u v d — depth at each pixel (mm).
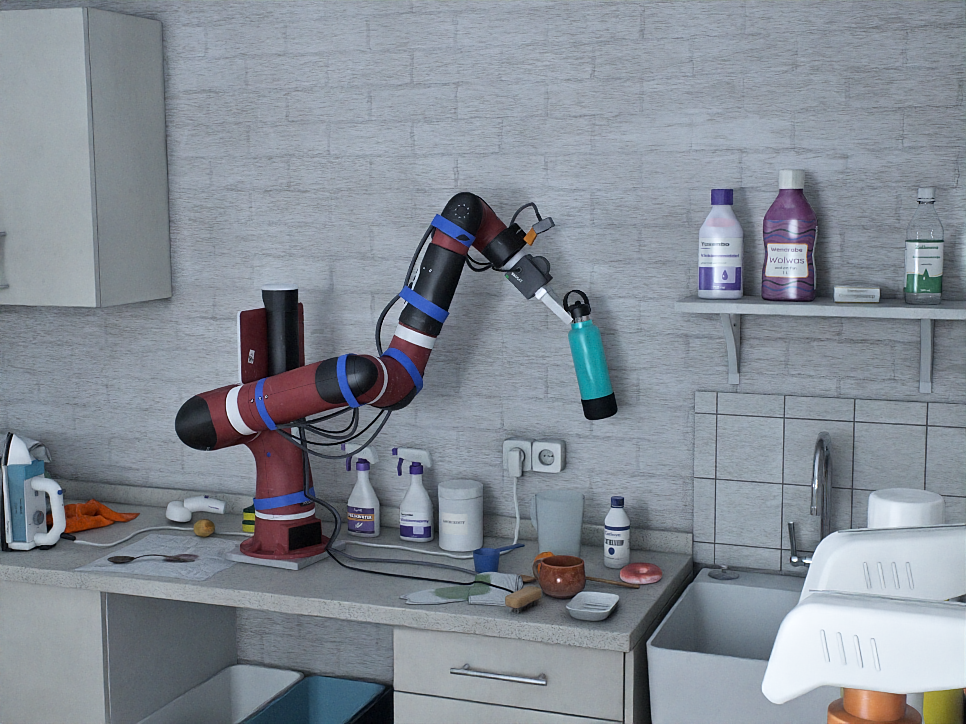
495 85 3172
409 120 3257
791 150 2957
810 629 496
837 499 3006
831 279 2961
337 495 3449
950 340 2892
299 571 3010
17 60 3237
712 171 3022
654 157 3063
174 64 3459
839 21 2891
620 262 3120
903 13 2846
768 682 506
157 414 3606
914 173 2876
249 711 3546
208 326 3519
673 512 3149
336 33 3295
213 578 2962
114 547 3220
